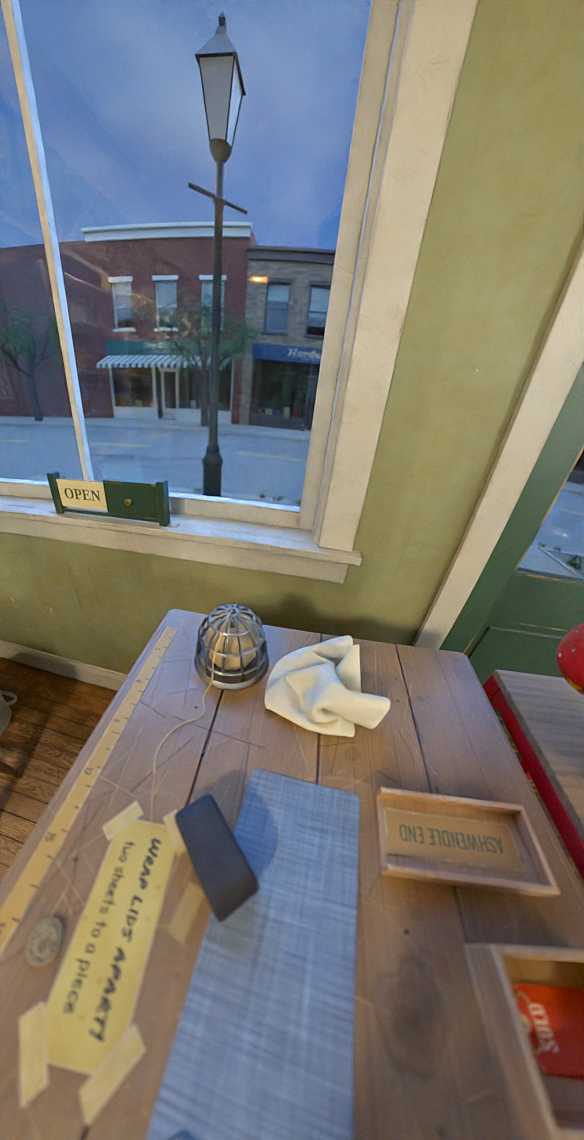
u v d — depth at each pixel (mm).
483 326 501
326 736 415
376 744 407
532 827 311
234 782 349
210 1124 145
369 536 794
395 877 272
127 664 1285
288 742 403
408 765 381
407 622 929
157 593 1018
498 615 877
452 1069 168
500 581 812
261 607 980
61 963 198
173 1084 156
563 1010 186
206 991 195
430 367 559
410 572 832
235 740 399
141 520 852
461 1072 167
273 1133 144
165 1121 144
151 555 934
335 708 389
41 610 1188
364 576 863
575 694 496
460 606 844
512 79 323
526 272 443
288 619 991
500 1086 160
